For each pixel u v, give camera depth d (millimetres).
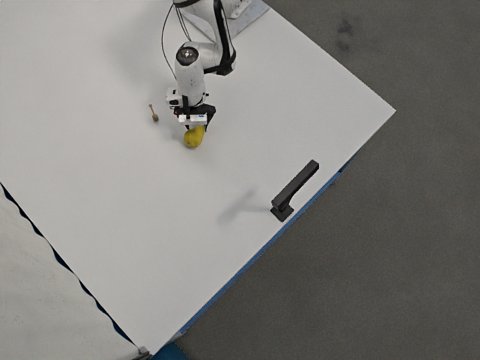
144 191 1364
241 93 1494
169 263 1290
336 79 1526
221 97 1487
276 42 1572
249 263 1956
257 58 1545
